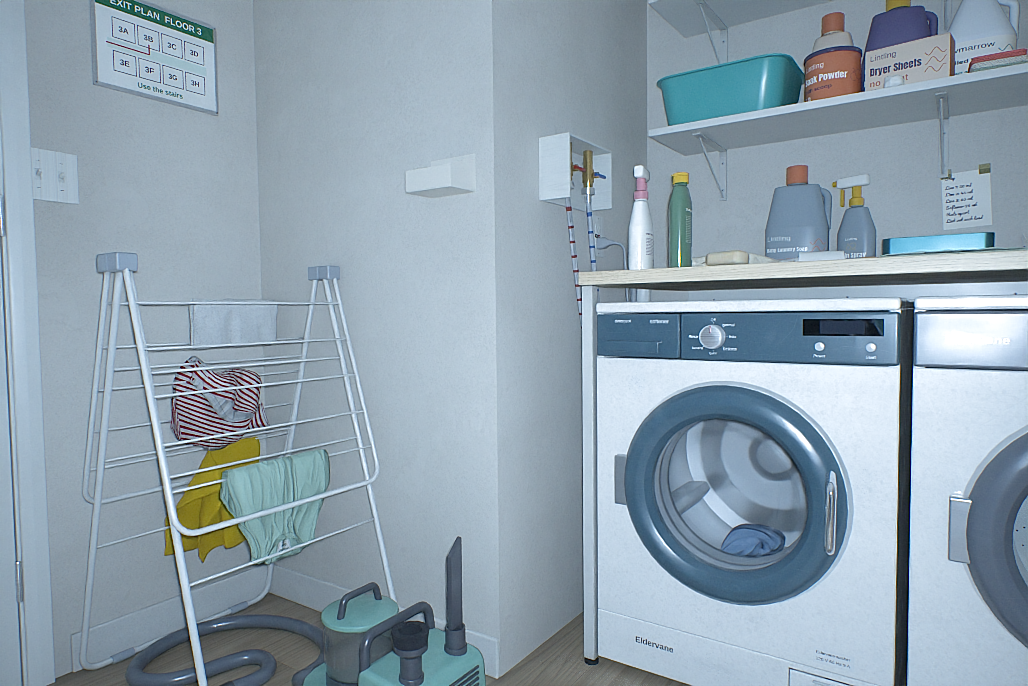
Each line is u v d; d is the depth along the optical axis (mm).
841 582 1243
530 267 1576
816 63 1616
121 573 1636
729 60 1973
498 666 1497
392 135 1616
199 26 1769
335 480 1796
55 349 1508
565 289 1715
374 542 1719
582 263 1788
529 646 1603
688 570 1370
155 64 1676
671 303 1404
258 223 1934
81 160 1545
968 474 1122
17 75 1425
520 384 1550
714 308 1351
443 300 1547
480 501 1512
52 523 1510
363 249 1692
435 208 1548
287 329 1884
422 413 1602
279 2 1837
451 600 1211
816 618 1271
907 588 1458
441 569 1590
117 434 1622
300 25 1791
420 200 1574
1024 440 1054
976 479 1123
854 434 1219
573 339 1755
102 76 1574
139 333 1270
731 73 1692
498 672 1497
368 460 1718
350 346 1689
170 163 1717
